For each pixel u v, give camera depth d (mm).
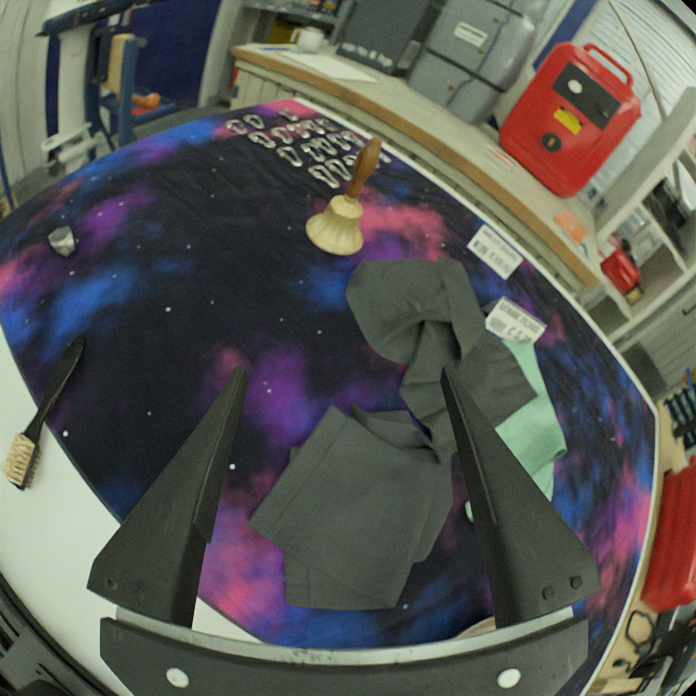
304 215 470
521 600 65
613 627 274
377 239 493
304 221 463
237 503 267
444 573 286
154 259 355
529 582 69
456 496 334
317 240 442
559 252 699
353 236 447
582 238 745
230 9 1442
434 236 550
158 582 70
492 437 118
